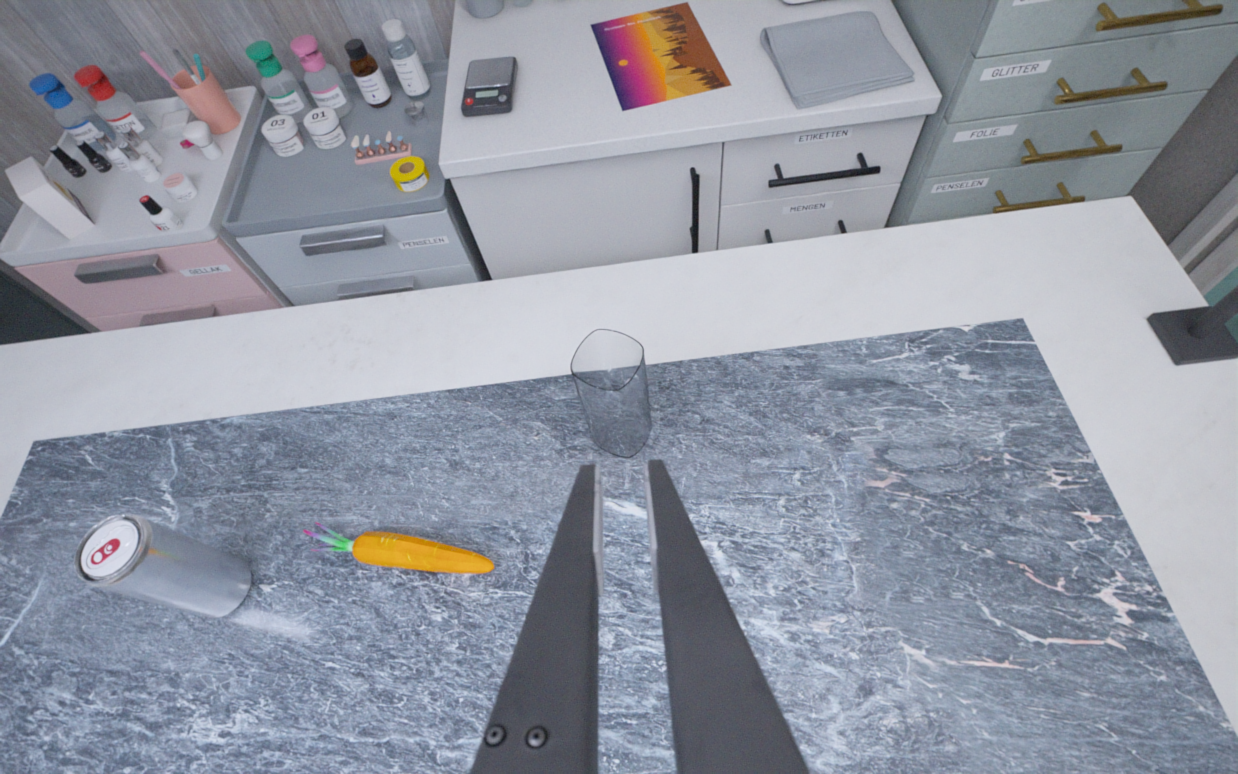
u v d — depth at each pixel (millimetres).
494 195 996
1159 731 481
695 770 90
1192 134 1065
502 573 594
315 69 1091
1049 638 520
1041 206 986
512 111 954
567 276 772
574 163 953
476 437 669
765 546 581
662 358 698
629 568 584
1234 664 500
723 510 602
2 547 662
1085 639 517
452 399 696
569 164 954
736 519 596
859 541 574
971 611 536
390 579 602
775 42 945
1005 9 754
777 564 572
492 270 1146
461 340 740
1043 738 486
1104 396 623
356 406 705
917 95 879
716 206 1050
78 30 1169
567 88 969
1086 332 660
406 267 1126
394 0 1163
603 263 1151
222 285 1132
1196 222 1068
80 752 553
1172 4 763
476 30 1075
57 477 699
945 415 627
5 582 642
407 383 717
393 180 1038
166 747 548
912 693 510
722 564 577
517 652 110
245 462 683
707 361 687
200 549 551
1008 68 822
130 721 562
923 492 591
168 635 597
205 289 1138
